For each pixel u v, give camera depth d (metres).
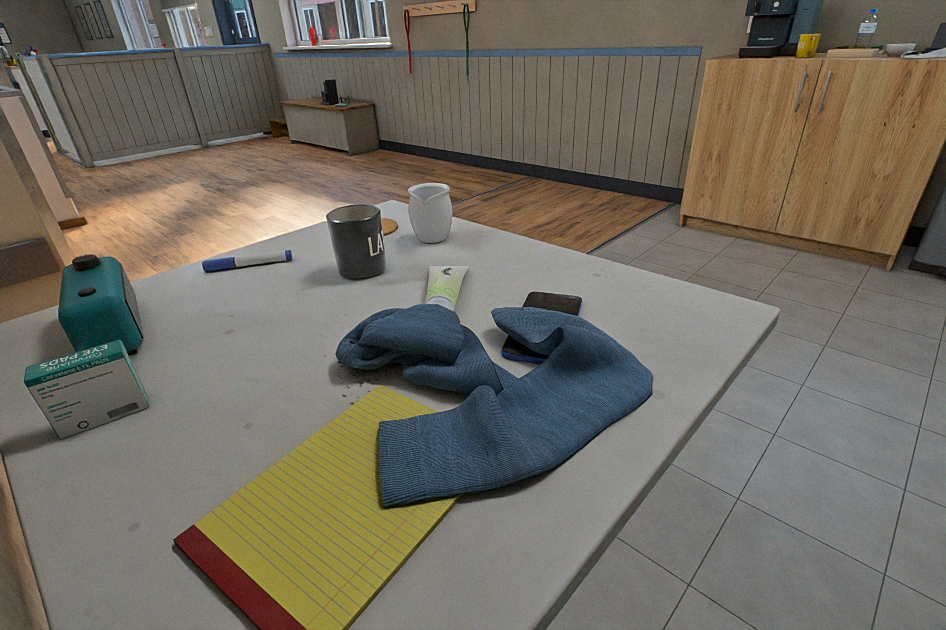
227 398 0.507
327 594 0.318
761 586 1.050
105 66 4.904
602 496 0.381
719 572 1.080
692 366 0.518
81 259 0.617
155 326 0.643
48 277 1.941
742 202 2.583
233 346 0.592
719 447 1.394
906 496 1.227
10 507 0.429
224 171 4.642
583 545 0.346
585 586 1.066
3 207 1.782
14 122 3.023
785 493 1.250
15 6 10.572
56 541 0.368
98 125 5.010
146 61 5.128
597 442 0.430
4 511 0.404
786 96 2.276
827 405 1.522
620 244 2.696
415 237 0.880
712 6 2.698
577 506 0.374
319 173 4.408
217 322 0.645
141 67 5.114
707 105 2.518
